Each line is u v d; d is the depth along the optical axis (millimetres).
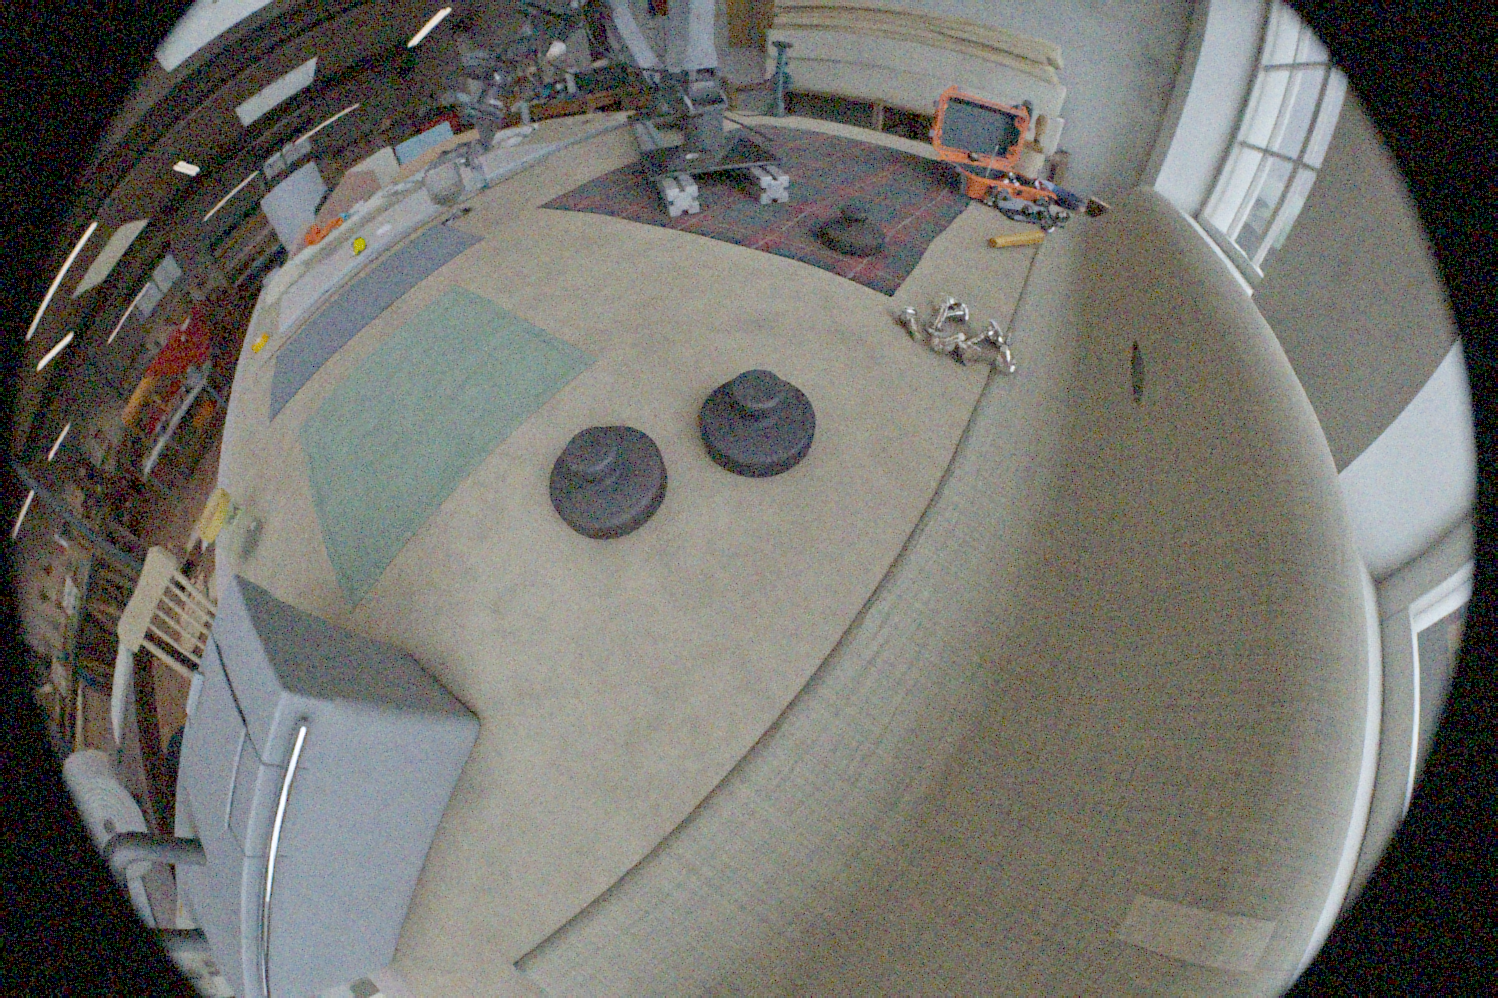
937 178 569
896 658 199
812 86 1505
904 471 257
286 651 85
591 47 2110
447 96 435
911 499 247
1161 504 170
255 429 340
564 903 133
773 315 341
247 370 462
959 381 298
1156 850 58
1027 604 204
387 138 4038
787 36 1279
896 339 323
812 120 860
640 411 289
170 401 1498
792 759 176
